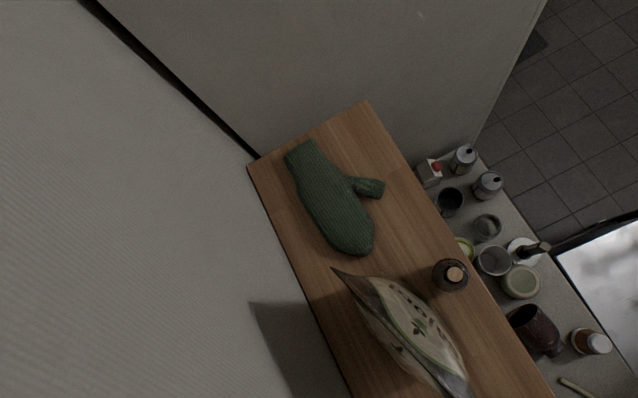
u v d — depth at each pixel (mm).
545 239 1871
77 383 138
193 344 218
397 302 337
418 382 461
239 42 429
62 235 168
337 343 494
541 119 2016
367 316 339
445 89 798
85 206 193
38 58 221
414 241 503
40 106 200
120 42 362
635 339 1029
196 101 519
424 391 457
